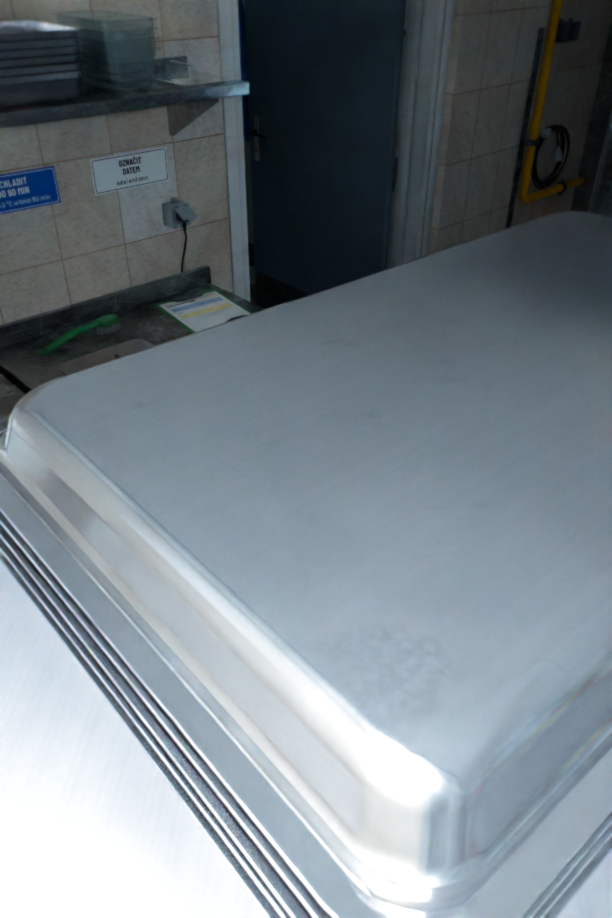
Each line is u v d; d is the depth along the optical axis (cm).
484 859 20.6
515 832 21.3
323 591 25.0
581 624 23.9
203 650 25.6
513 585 25.3
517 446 32.3
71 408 34.7
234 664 24.3
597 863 25.0
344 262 366.0
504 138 337.5
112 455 31.6
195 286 254.5
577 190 401.1
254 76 363.4
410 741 20.5
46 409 34.7
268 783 23.5
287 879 22.1
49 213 214.7
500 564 26.1
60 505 32.6
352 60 316.3
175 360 38.8
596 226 57.0
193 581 26.0
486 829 20.7
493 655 22.8
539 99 341.3
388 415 34.3
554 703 22.1
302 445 32.3
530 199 369.6
